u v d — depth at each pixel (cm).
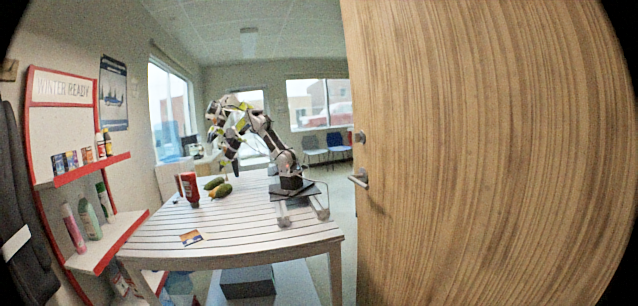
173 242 54.1
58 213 33.4
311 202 73.5
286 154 81.2
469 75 26.3
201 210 79.2
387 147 56.1
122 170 103.5
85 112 59.8
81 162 56.8
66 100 41.6
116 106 97.1
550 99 12.7
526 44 13.9
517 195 20.0
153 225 64.2
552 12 6.8
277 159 83.0
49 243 22.3
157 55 159.4
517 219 19.7
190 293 119.0
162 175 152.7
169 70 222.0
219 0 151.4
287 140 465.0
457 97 30.1
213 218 71.7
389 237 59.6
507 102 20.3
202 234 59.6
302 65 443.7
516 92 18.3
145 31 124.8
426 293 41.2
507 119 20.9
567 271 7.8
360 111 68.5
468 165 30.1
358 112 70.0
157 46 152.3
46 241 21.2
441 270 36.8
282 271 124.6
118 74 94.8
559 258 10.2
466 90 27.8
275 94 438.4
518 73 17.0
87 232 48.4
